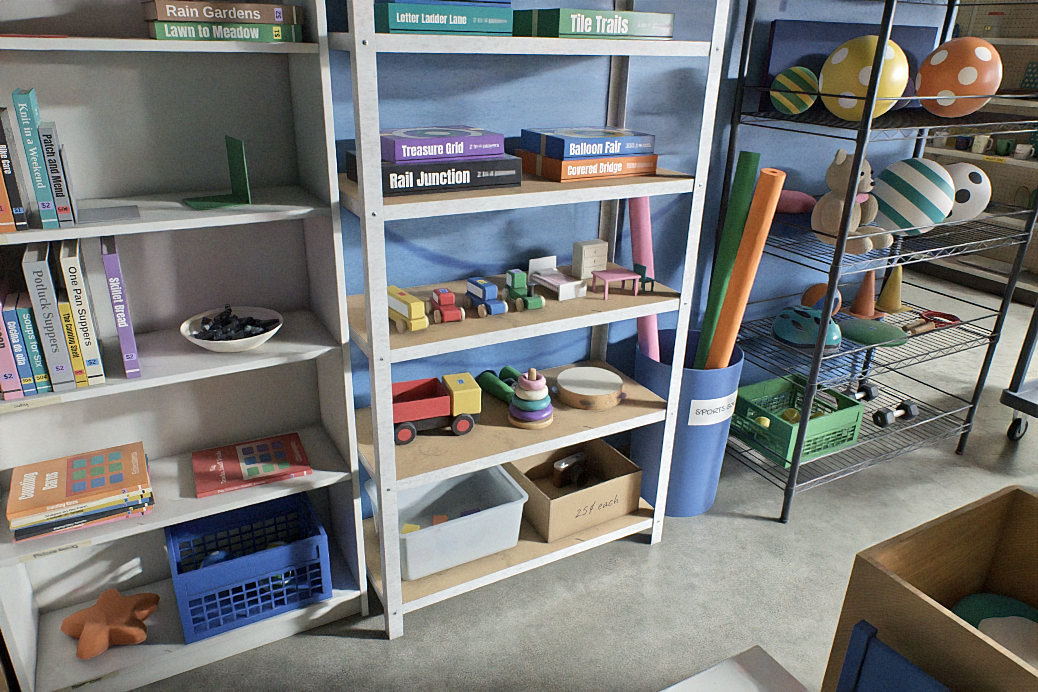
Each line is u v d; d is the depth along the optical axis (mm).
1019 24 4517
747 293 2074
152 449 1818
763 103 2298
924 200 2244
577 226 2200
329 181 1509
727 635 1942
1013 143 4555
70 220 1330
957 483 2646
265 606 1865
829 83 2031
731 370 2220
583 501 2133
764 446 2429
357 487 1814
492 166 1633
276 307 1839
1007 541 1548
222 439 1896
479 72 1879
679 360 2043
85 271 1513
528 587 2093
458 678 1791
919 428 3021
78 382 1436
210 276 1735
